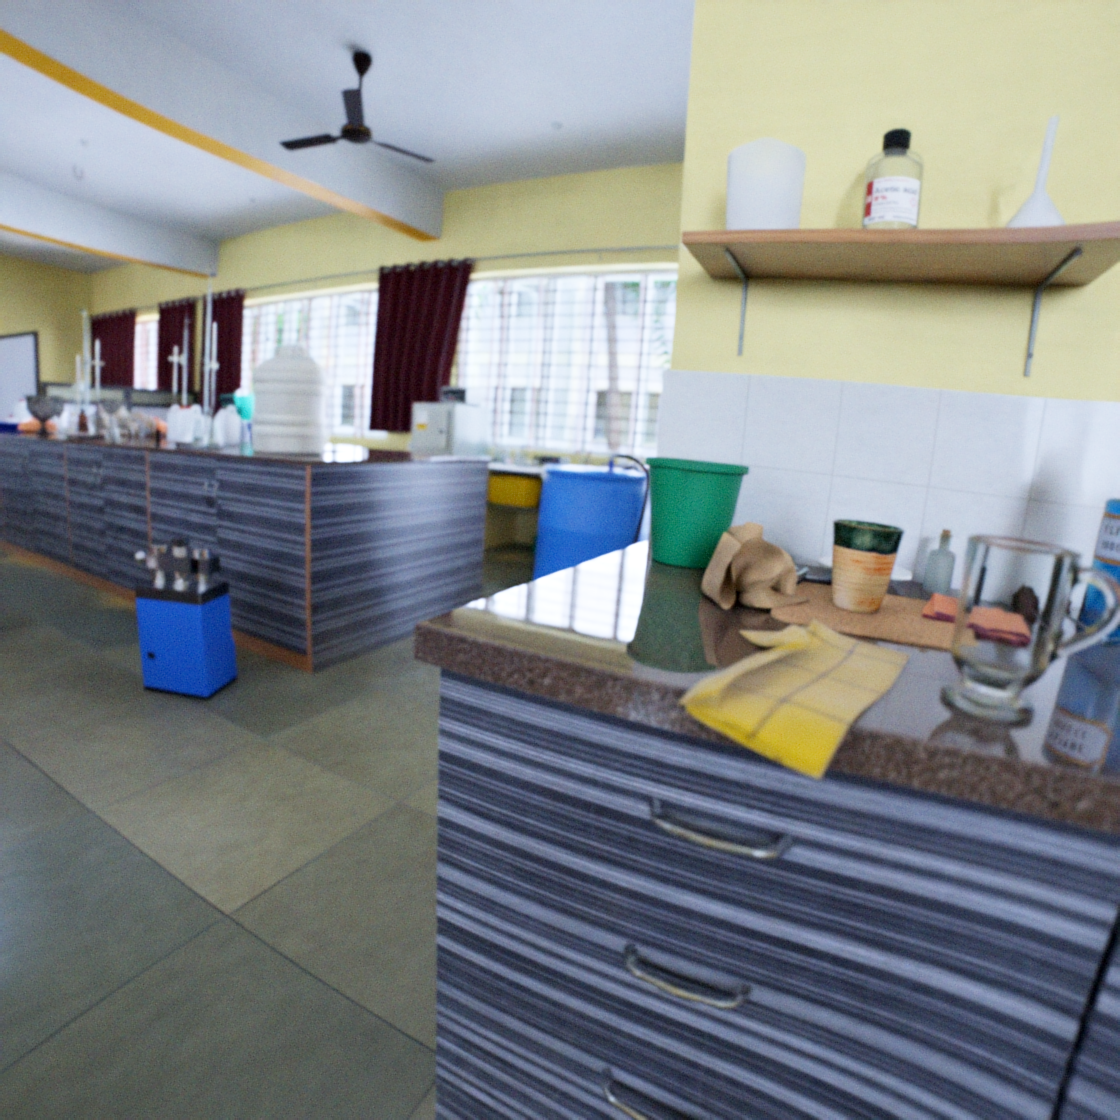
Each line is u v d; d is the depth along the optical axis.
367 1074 0.903
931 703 0.433
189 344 8.056
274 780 1.763
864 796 0.414
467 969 0.629
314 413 2.823
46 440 3.522
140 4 3.141
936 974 0.402
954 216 0.813
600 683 0.477
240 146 3.926
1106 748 0.362
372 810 1.677
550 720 0.529
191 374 8.141
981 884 0.381
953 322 0.838
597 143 4.649
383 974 1.116
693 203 0.991
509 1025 0.615
